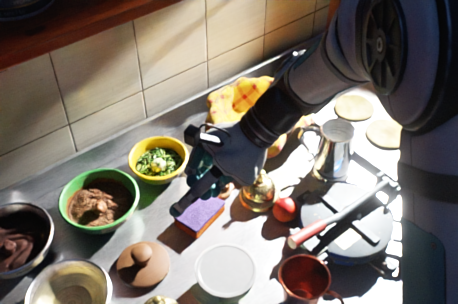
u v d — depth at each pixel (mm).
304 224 1158
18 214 1190
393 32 295
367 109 1485
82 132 1290
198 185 747
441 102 278
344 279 1122
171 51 1325
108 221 1191
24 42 779
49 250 1172
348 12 420
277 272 1134
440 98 277
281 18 1522
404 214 341
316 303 1016
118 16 838
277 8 1487
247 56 1520
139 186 1302
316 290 1073
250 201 1249
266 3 1447
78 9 843
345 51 431
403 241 343
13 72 1084
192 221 1188
